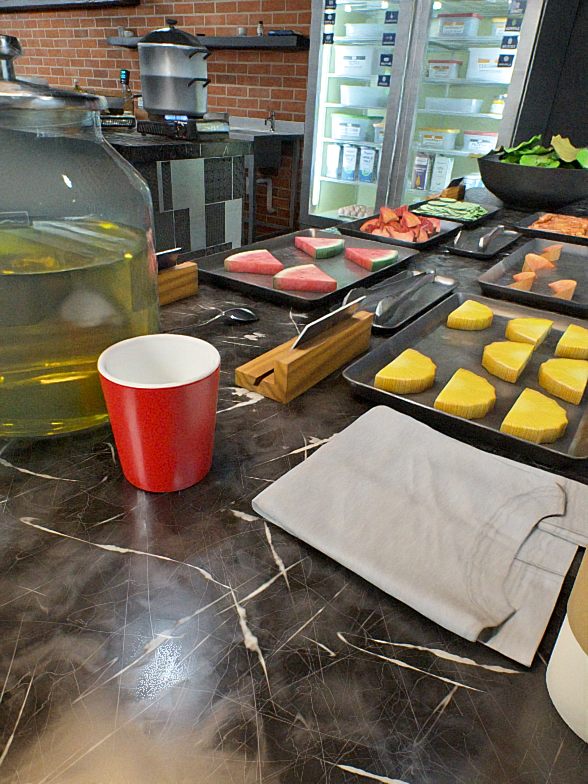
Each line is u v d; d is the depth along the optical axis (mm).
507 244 1055
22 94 316
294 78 3978
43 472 382
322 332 533
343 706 247
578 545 344
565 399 511
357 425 438
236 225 2697
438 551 323
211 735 232
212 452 388
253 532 341
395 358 574
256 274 818
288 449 424
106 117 2651
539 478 388
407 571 305
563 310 748
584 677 229
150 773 218
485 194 1751
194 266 714
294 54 3908
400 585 291
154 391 320
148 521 345
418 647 276
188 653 266
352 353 573
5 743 225
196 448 360
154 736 231
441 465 400
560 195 1393
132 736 230
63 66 5297
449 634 283
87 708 239
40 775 215
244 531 342
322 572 316
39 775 215
